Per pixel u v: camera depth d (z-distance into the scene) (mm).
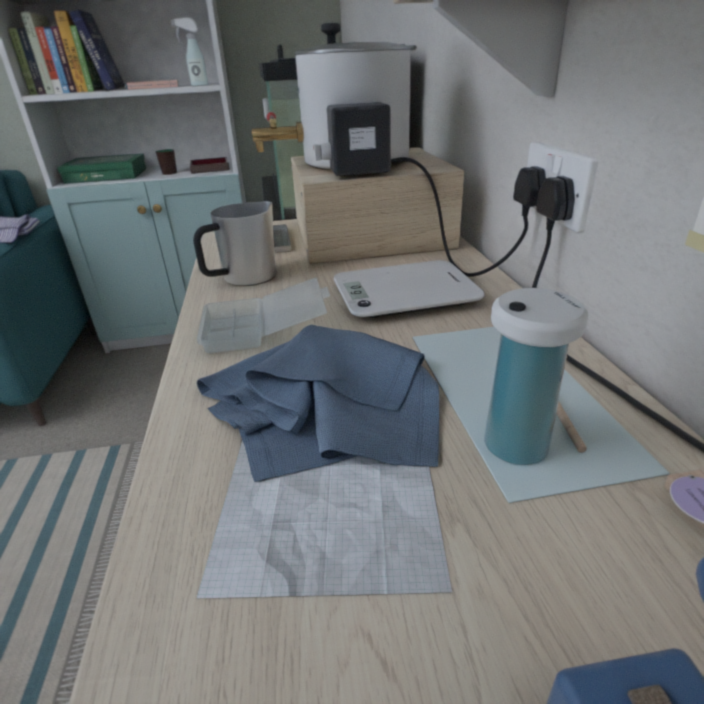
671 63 438
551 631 294
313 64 764
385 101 783
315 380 496
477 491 391
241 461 430
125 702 270
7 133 1954
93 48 1664
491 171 818
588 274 596
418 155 943
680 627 293
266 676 279
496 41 574
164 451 446
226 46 1937
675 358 477
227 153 2108
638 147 490
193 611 314
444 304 652
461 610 308
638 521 359
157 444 455
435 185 810
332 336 571
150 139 2029
